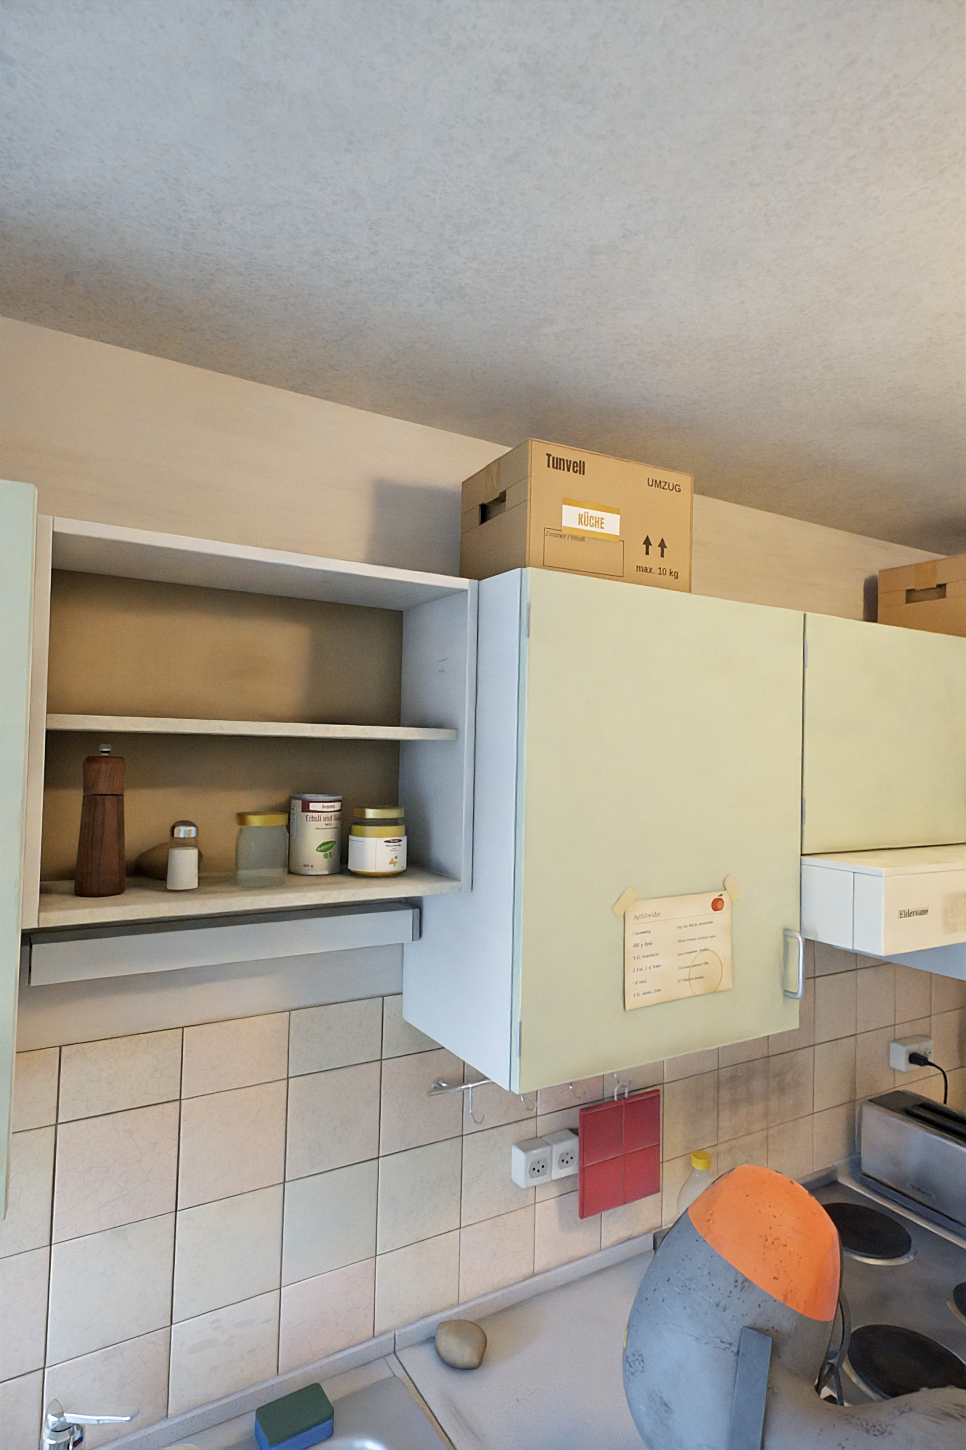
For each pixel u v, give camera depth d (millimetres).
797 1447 556
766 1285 608
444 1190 1350
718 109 683
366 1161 1282
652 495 1232
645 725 1143
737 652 1241
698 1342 602
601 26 608
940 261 883
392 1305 1300
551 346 1080
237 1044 1178
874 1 586
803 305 971
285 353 1117
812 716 1330
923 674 1493
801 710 1316
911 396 1208
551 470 1151
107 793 959
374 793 1290
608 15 599
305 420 1246
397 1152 1309
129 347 1112
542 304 980
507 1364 1274
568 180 769
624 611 1125
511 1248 1417
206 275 938
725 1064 1694
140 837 1111
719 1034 1212
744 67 642
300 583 1117
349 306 994
